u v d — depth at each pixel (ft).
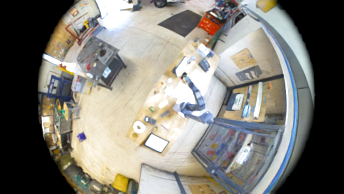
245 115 4.272
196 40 4.631
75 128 3.995
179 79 4.457
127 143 6.193
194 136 7.628
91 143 4.771
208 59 4.997
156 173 5.580
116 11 6.279
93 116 5.459
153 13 7.815
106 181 3.694
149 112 4.010
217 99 8.477
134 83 6.860
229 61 5.615
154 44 7.497
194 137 7.620
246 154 2.639
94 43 3.441
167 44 7.789
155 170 6.045
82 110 4.953
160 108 4.140
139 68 7.039
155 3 7.039
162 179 4.925
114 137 5.921
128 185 4.233
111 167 4.994
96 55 3.582
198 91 2.307
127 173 5.469
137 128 3.801
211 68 4.975
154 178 4.625
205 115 2.099
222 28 10.560
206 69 4.778
